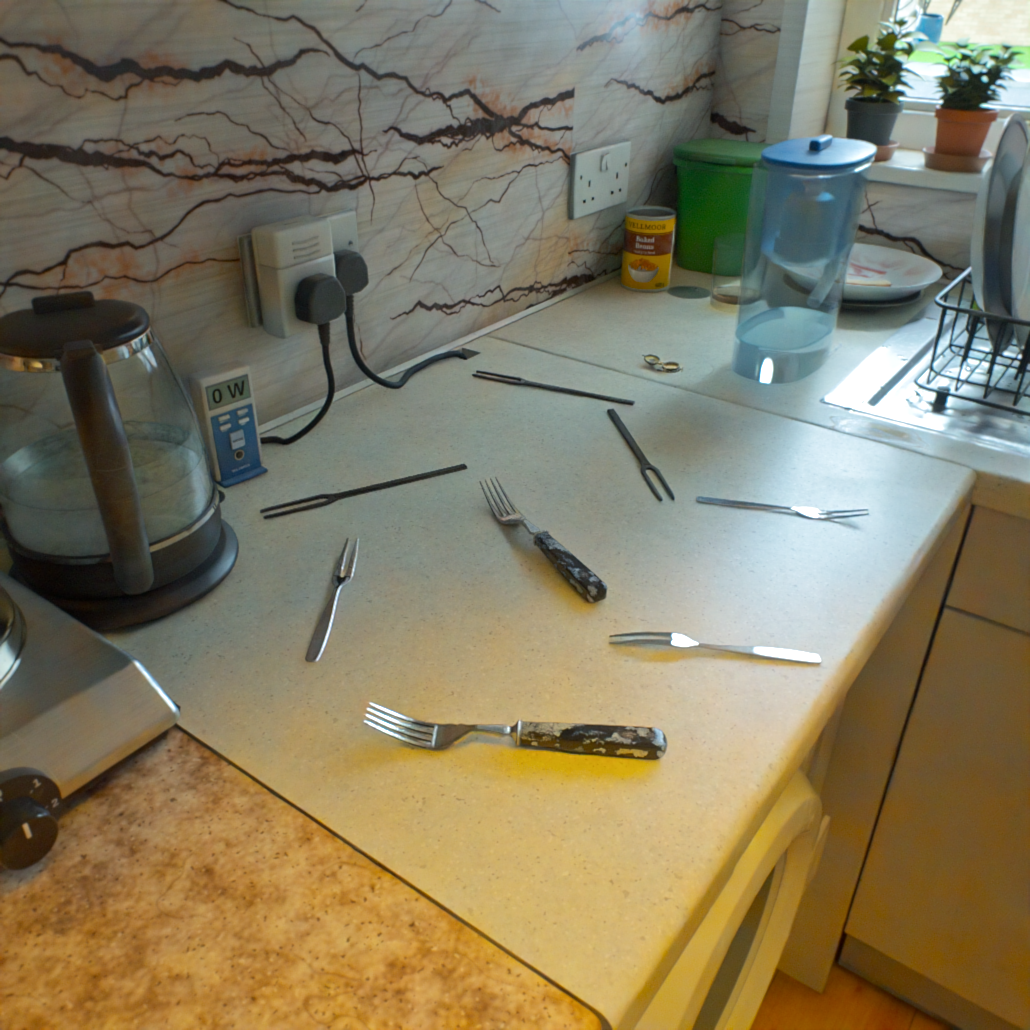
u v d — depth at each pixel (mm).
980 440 962
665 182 1500
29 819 472
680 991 749
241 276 888
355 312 1026
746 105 1510
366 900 491
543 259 1289
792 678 644
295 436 934
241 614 699
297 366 982
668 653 666
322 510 832
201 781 560
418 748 583
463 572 750
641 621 697
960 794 1117
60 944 467
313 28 865
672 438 965
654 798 550
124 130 750
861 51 1376
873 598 726
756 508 843
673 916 484
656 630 688
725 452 939
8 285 715
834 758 1207
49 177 714
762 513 836
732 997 1059
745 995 1070
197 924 478
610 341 1208
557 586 735
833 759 1208
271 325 894
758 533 807
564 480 885
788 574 753
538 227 1255
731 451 941
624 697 625
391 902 490
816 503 852
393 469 900
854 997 1402
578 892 494
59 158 716
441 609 708
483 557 770
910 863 1204
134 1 724
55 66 692
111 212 763
